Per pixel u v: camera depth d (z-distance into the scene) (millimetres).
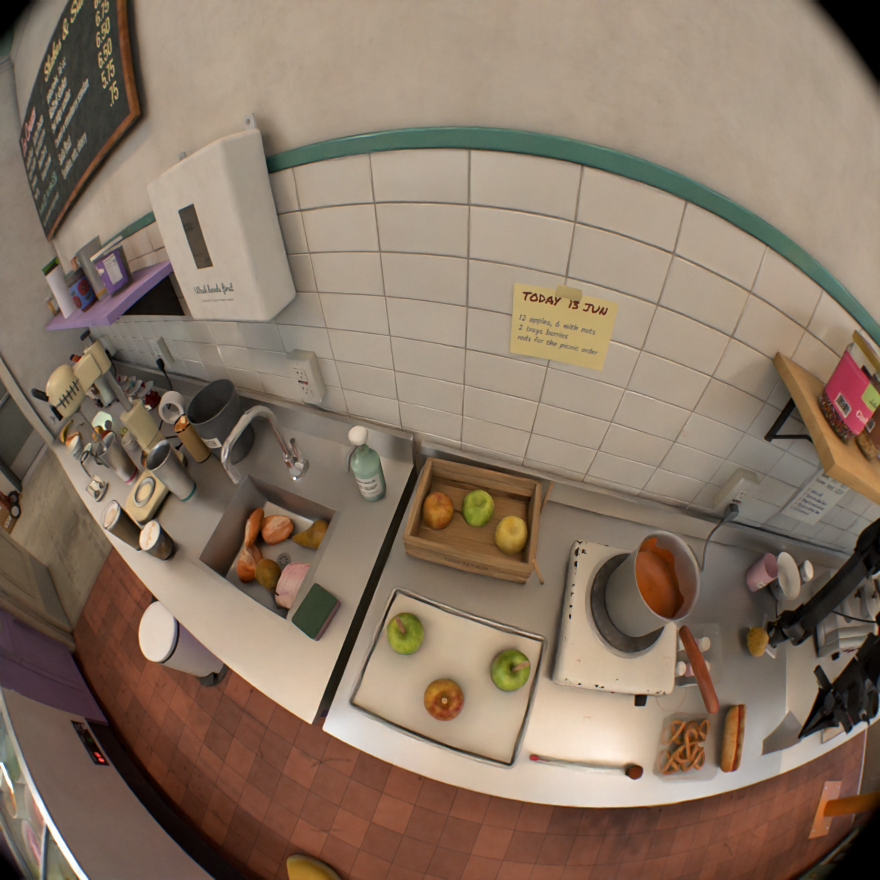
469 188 375
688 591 400
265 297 497
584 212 338
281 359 769
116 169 427
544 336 493
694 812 574
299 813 838
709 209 243
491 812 853
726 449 468
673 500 621
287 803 861
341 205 446
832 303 179
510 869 659
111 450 712
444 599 623
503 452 731
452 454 749
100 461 817
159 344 902
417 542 615
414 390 691
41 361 864
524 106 272
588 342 468
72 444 911
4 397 1581
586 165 291
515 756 412
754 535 532
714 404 426
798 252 185
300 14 207
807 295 210
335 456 857
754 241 229
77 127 261
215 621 585
